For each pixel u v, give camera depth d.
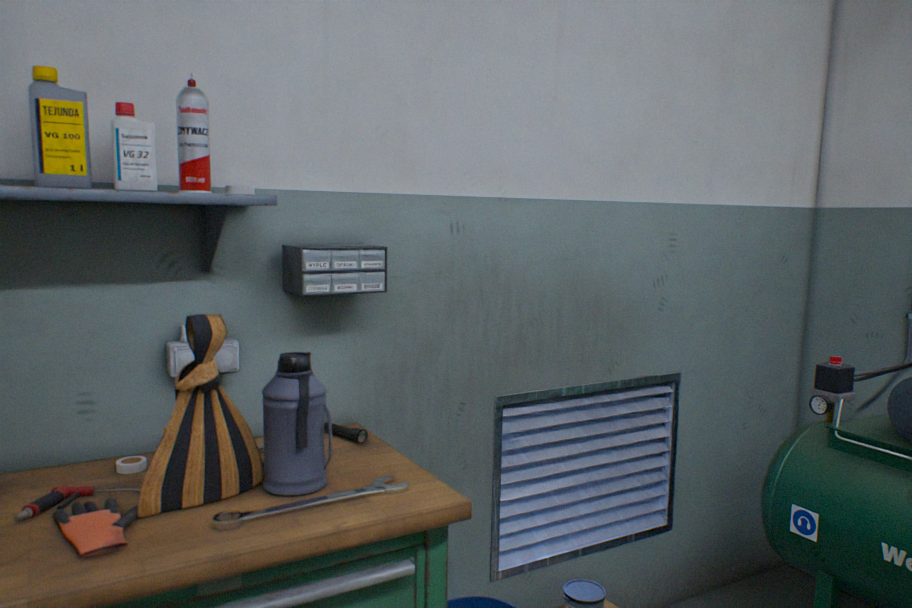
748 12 2.506
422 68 1.909
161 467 1.323
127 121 1.444
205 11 1.624
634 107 2.300
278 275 1.782
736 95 2.529
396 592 1.408
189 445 1.345
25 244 1.505
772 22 2.574
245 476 1.432
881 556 1.950
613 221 2.316
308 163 1.785
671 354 2.529
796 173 2.750
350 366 1.911
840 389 2.252
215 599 1.226
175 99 1.614
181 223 1.653
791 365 2.886
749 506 2.861
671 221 2.448
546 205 2.172
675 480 2.622
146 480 1.308
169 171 1.626
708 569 2.780
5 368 1.515
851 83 2.690
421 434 2.050
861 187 2.675
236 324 1.745
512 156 2.088
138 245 1.613
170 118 1.614
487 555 2.225
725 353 2.674
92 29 1.518
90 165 1.433
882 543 1.944
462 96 1.980
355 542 1.297
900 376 2.589
